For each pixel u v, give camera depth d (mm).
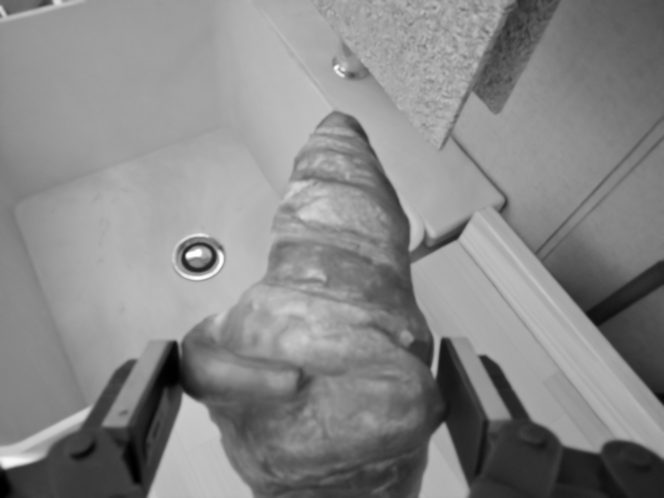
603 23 413
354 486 124
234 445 132
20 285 708
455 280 487
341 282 133
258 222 903
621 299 464
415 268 489
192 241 870
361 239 140
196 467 384
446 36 258
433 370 441
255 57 773
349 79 660
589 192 496
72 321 781
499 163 590
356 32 328
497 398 116
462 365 128
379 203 144
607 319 496
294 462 121
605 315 490
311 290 132
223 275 846
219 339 141
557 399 441
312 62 671
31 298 726
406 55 293
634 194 454
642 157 433
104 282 818
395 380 122
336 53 685
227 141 985
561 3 437
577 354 429
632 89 415
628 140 437
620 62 414
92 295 805
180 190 919
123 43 757
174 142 959
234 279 845
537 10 249
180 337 787
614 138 448
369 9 307
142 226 875
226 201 918
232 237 883
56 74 738
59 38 702
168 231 875
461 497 394
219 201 916
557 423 430
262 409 124
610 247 502
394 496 127
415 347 137
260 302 132
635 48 399
